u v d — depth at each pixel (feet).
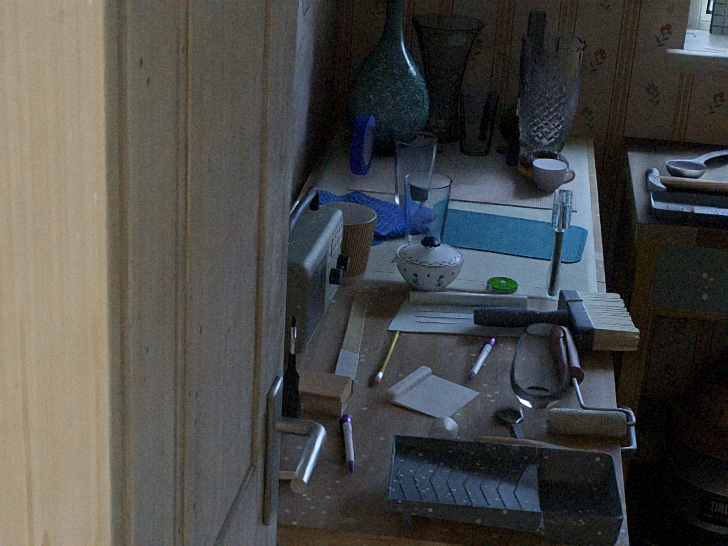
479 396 6.385
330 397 6.122
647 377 10.946
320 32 9.317
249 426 4.450
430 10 10.053
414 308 7.202
